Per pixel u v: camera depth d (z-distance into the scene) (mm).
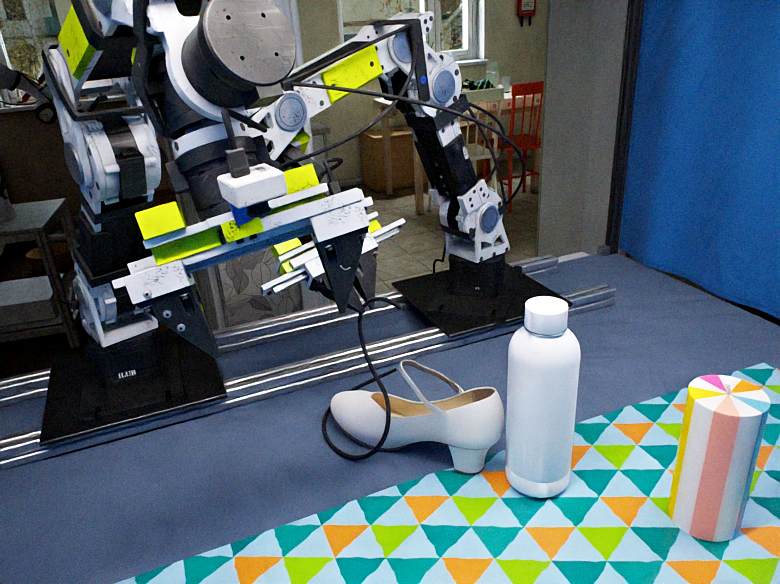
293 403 866
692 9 1012
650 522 636
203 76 395
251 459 762
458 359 947
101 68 550
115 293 781
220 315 1584
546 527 638
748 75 953
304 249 732
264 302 1483
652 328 999
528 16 5385
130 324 843
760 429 557
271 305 1493
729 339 955
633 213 1249
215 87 398
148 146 629
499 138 4572
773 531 616
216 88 399
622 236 1297
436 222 4323
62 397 846
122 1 419
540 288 1074
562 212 2385
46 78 594
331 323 1062
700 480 588
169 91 442
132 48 528
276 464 751
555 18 2185
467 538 630
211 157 444
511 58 5472
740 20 948
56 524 682
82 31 497
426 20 799
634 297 1103
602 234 1834
